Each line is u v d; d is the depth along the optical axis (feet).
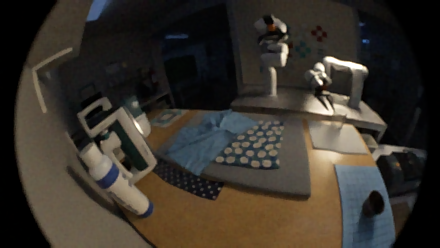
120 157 1.515
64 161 0.371
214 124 1.901
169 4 3.984
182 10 4.662
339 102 2.089
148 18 4.727
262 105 2.376
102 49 4.029
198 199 0.979
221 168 1.217
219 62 17.193
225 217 0.810
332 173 0.872
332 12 2.109
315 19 2.770
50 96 0.447
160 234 0.680
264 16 1.122
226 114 2.104
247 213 0.811
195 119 2.221
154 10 4.056
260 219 0.745
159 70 9.040
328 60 2.060
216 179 1.127
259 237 0.622
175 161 1.374
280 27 1.259
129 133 1.046
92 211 0.341
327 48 3.255
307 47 3.718
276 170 1.074
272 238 0.591
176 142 1.680
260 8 3.517
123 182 0.638
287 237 0.562
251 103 2.527
